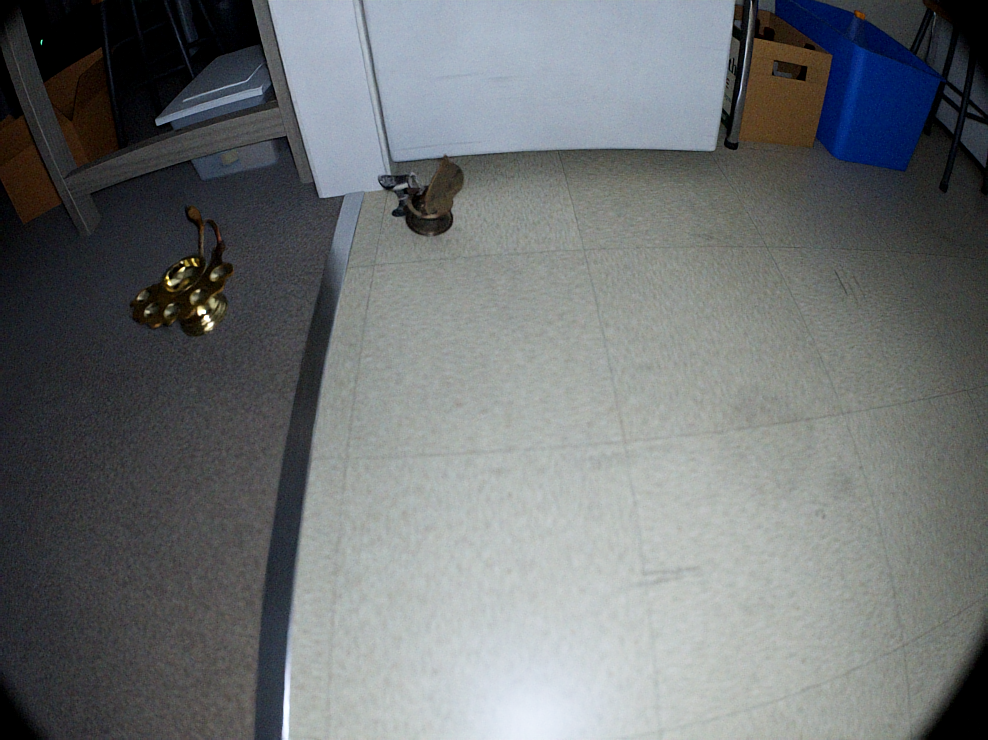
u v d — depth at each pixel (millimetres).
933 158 969
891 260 715
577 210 816
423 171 920
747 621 425
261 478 569
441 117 804
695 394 593
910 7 926
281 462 581
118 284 828
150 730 373
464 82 757
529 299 705
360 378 646
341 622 465
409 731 395
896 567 418
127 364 698
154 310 652
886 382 569
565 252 757
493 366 642
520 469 557
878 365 588
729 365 614
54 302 832
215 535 525
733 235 763
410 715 405
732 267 718
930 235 758
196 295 655
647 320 668
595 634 442
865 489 485
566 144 844
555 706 403
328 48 687
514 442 577
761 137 939
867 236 755
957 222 789
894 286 677
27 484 567
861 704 335
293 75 715
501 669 430
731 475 525
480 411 605
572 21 675
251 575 496
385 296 730
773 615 423
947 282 676
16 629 420
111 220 989
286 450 585
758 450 539
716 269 718
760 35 995
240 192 956
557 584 477
